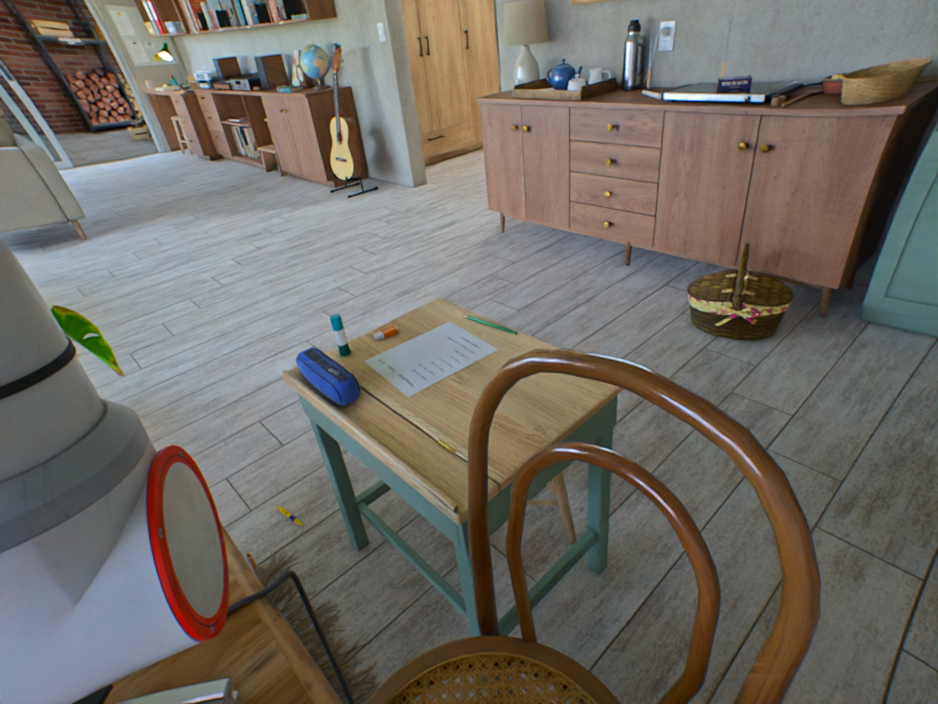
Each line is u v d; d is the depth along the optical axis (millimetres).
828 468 1553
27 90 9258
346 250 3458
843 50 2139
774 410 1782
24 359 242
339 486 1333
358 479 1697
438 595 1331
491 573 754
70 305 3122
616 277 2740
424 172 4619
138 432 291
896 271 1989
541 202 3012
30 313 248
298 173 5114
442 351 1190
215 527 368
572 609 1268
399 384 1098
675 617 1228
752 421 1748
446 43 4856
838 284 2082
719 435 445
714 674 1121
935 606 1221
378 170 4881
